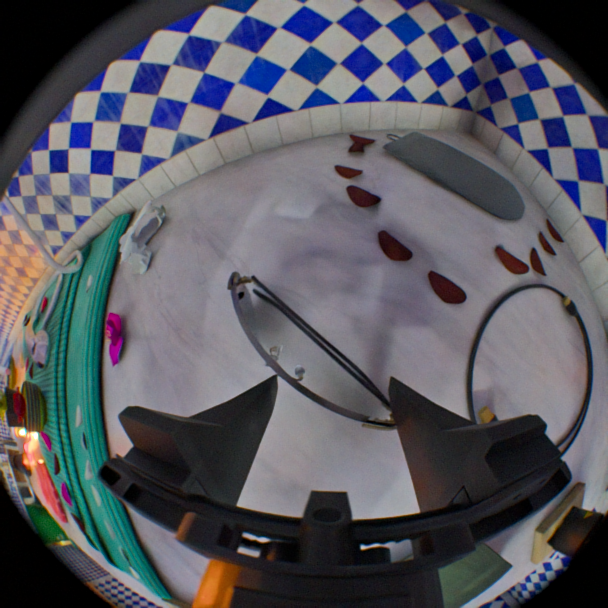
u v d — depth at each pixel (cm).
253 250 20.6
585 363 11.2
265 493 12.7
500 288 16.2
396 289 17.4
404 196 21.2
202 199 25.4
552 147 11.8
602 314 11.8
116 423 15.5
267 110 22.0
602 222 8.6
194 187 27.2
